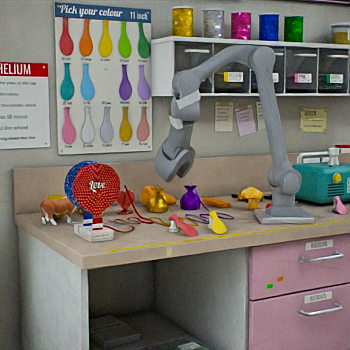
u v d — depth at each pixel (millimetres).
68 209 1752
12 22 1857
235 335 1717
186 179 2174
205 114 2210
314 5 2394
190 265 1917
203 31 2086
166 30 2103
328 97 2475
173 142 1760
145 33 2058
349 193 2050
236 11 2106
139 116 2078
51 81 1932
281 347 1720
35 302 1786
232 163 2260
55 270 1601
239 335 1700
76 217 1842
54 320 1633
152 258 1472
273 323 1698
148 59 2073
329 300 1788
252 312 1660
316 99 2447
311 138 2454
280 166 1765
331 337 1806
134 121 2071
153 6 2072
